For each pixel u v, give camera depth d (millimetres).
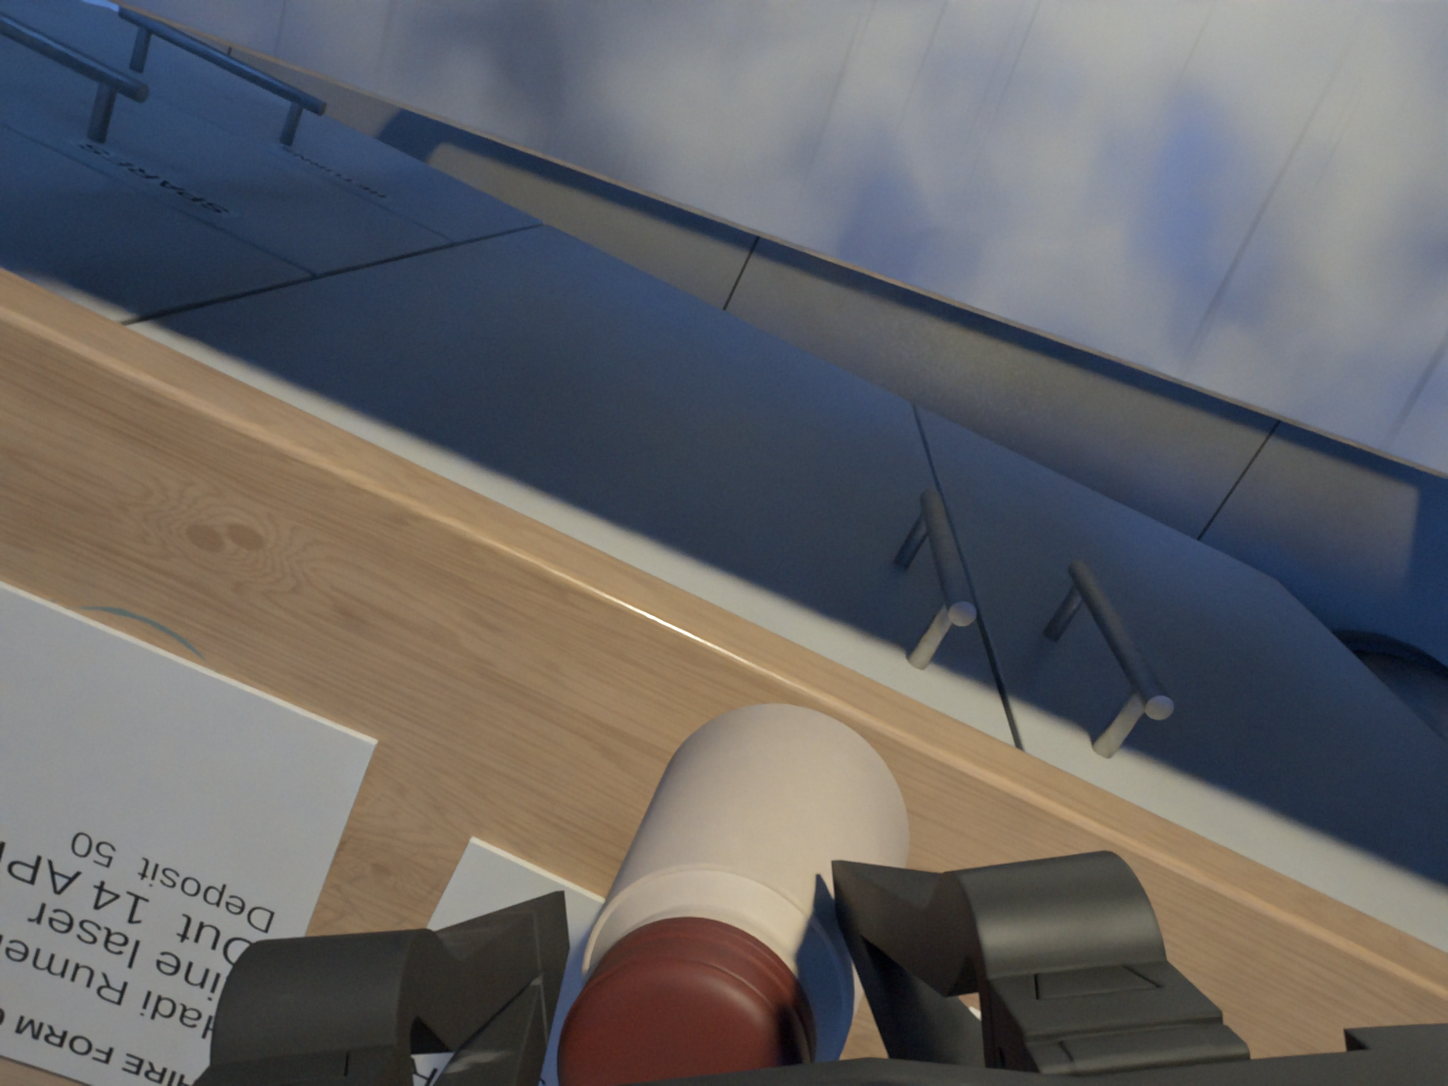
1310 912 403
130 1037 460
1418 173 312
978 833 394
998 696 512
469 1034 137
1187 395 1220
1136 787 489
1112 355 336
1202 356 333
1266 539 1262
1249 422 1223
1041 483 1041
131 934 443
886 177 326
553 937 180
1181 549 1056
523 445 527
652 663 385
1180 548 1058
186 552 389
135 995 453
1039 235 327
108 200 575
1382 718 808
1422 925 494
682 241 1220
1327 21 302
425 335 610
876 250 333
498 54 326
